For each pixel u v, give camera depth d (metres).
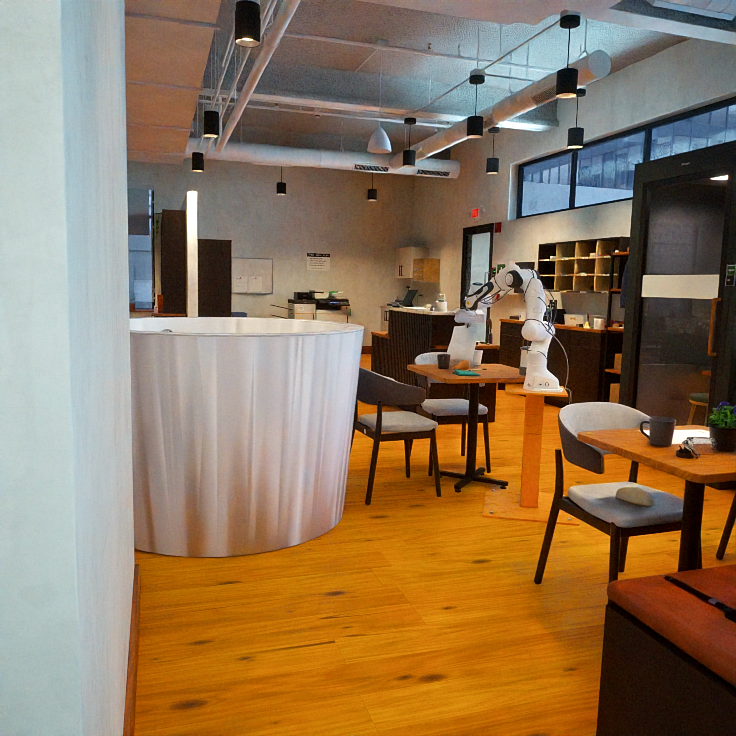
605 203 7.307
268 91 6.856
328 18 5.727
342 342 3.255
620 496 2.593
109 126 1.495
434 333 6.092
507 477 4.534
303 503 3.238
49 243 0.740
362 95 7.227
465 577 2.950
